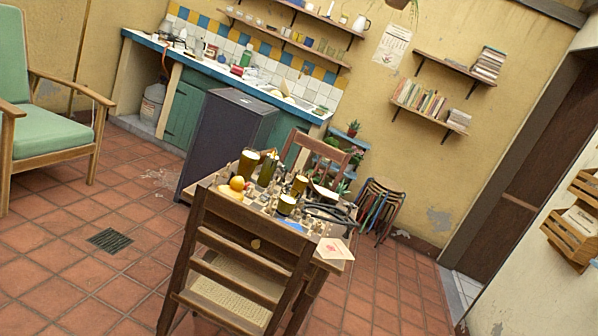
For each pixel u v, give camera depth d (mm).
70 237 1838
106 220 2076
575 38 2733
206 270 1119
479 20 2884
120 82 3189
